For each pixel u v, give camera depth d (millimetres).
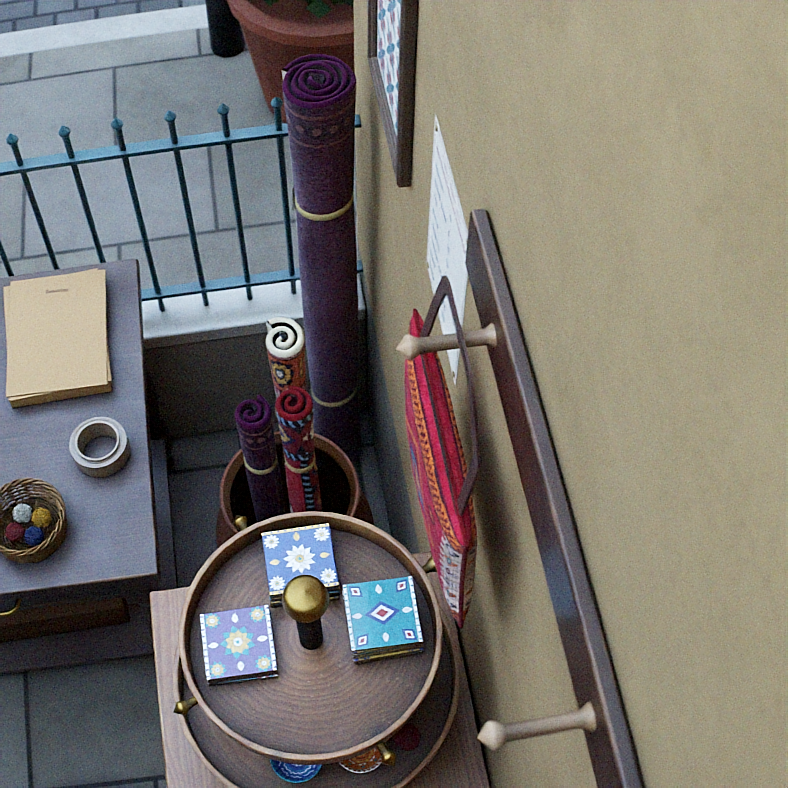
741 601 627
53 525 2027
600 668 910
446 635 1671
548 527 1006
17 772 2550
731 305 590
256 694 1464
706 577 679
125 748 2593
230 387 2882
